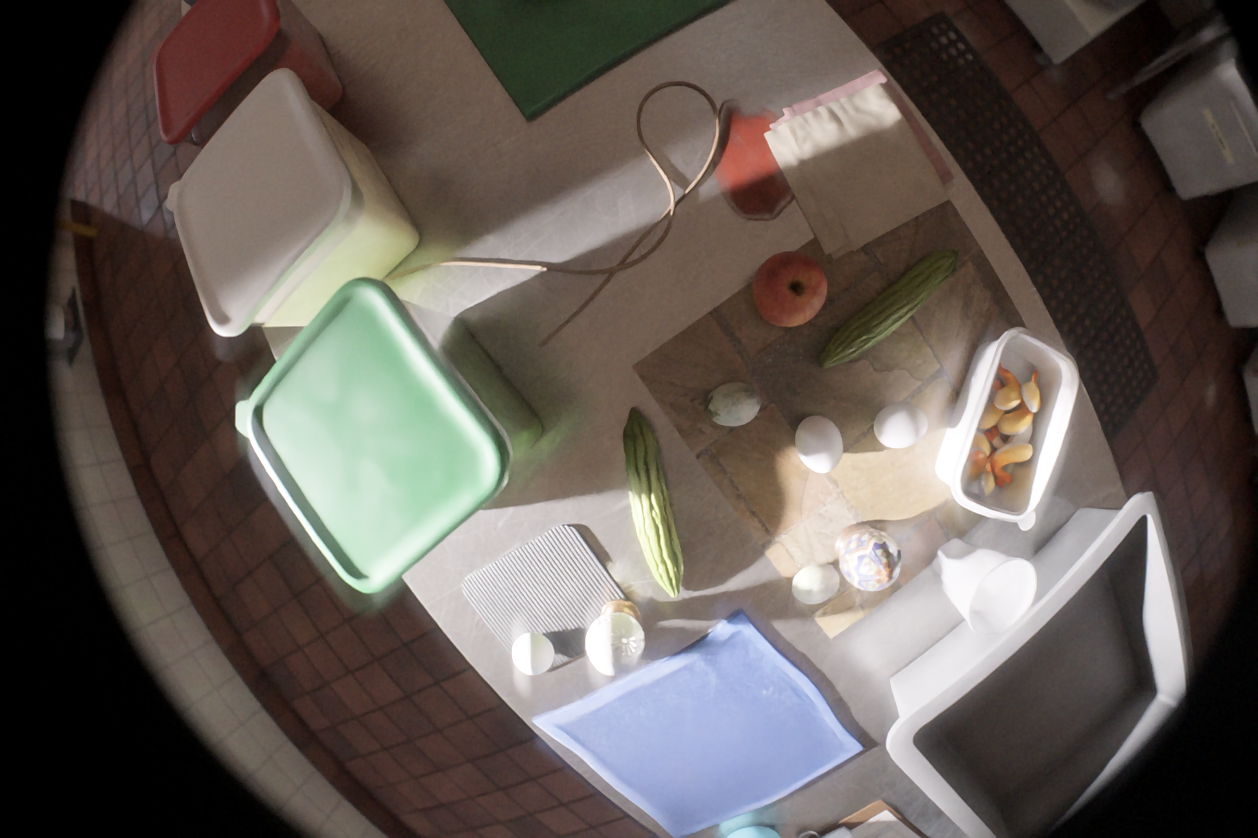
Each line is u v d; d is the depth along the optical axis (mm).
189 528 1432
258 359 1466
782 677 536
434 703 1409
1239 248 1171
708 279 562
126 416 1423
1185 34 1258
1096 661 529
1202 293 1477
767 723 532
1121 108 1512
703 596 545
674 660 536
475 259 563
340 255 440
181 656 1066
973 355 557
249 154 378
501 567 543
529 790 1391
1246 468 1436
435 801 1381
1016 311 559
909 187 553
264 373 1467
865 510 549
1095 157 1500
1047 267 1480
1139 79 1295
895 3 1523
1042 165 1492
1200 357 1464
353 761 1386
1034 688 529
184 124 378
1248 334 1470
